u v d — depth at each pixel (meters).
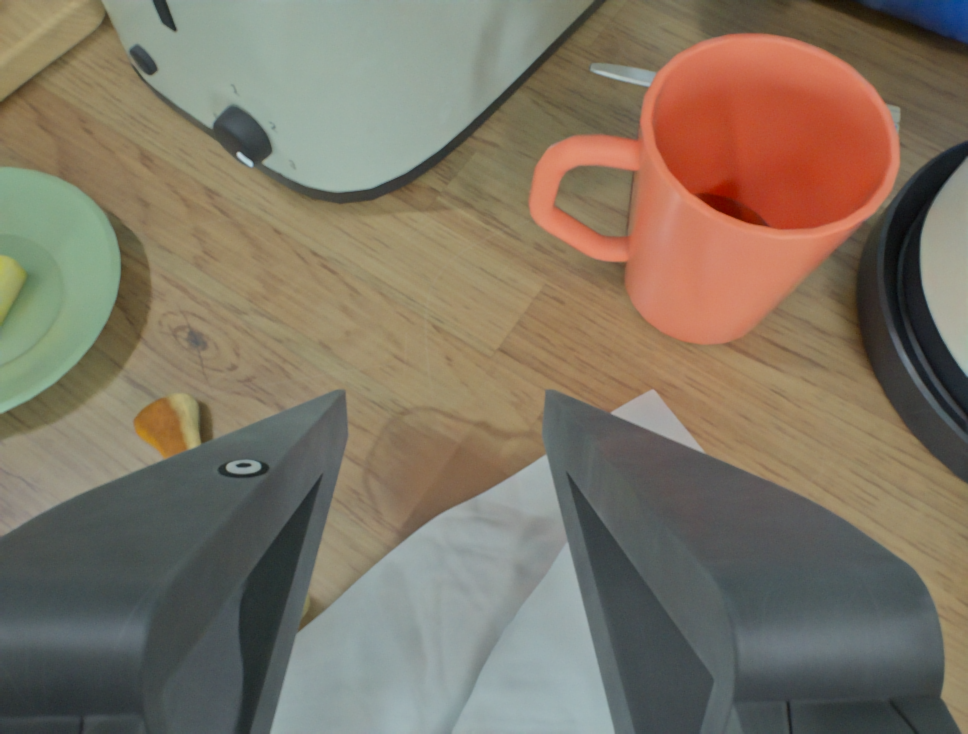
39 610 0.069
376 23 0.276
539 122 0.384
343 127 0.311
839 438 0.324
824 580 0.075
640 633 0.111
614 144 0.275
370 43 0.282
